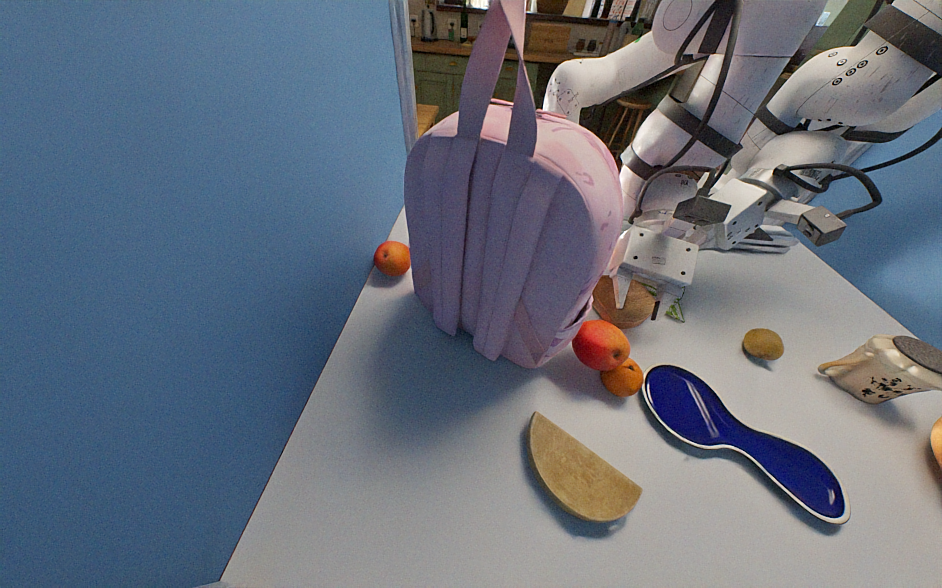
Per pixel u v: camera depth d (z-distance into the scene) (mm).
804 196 690
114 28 148
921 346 377
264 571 259
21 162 123
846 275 615
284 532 278
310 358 364
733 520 307
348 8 369
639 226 446
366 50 432
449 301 371
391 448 335
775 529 303
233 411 250
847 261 616
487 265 281
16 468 130
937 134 340
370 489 306
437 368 410
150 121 168
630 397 397
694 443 344
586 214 213
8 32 116
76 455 150
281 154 276
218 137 211
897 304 537
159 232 178
